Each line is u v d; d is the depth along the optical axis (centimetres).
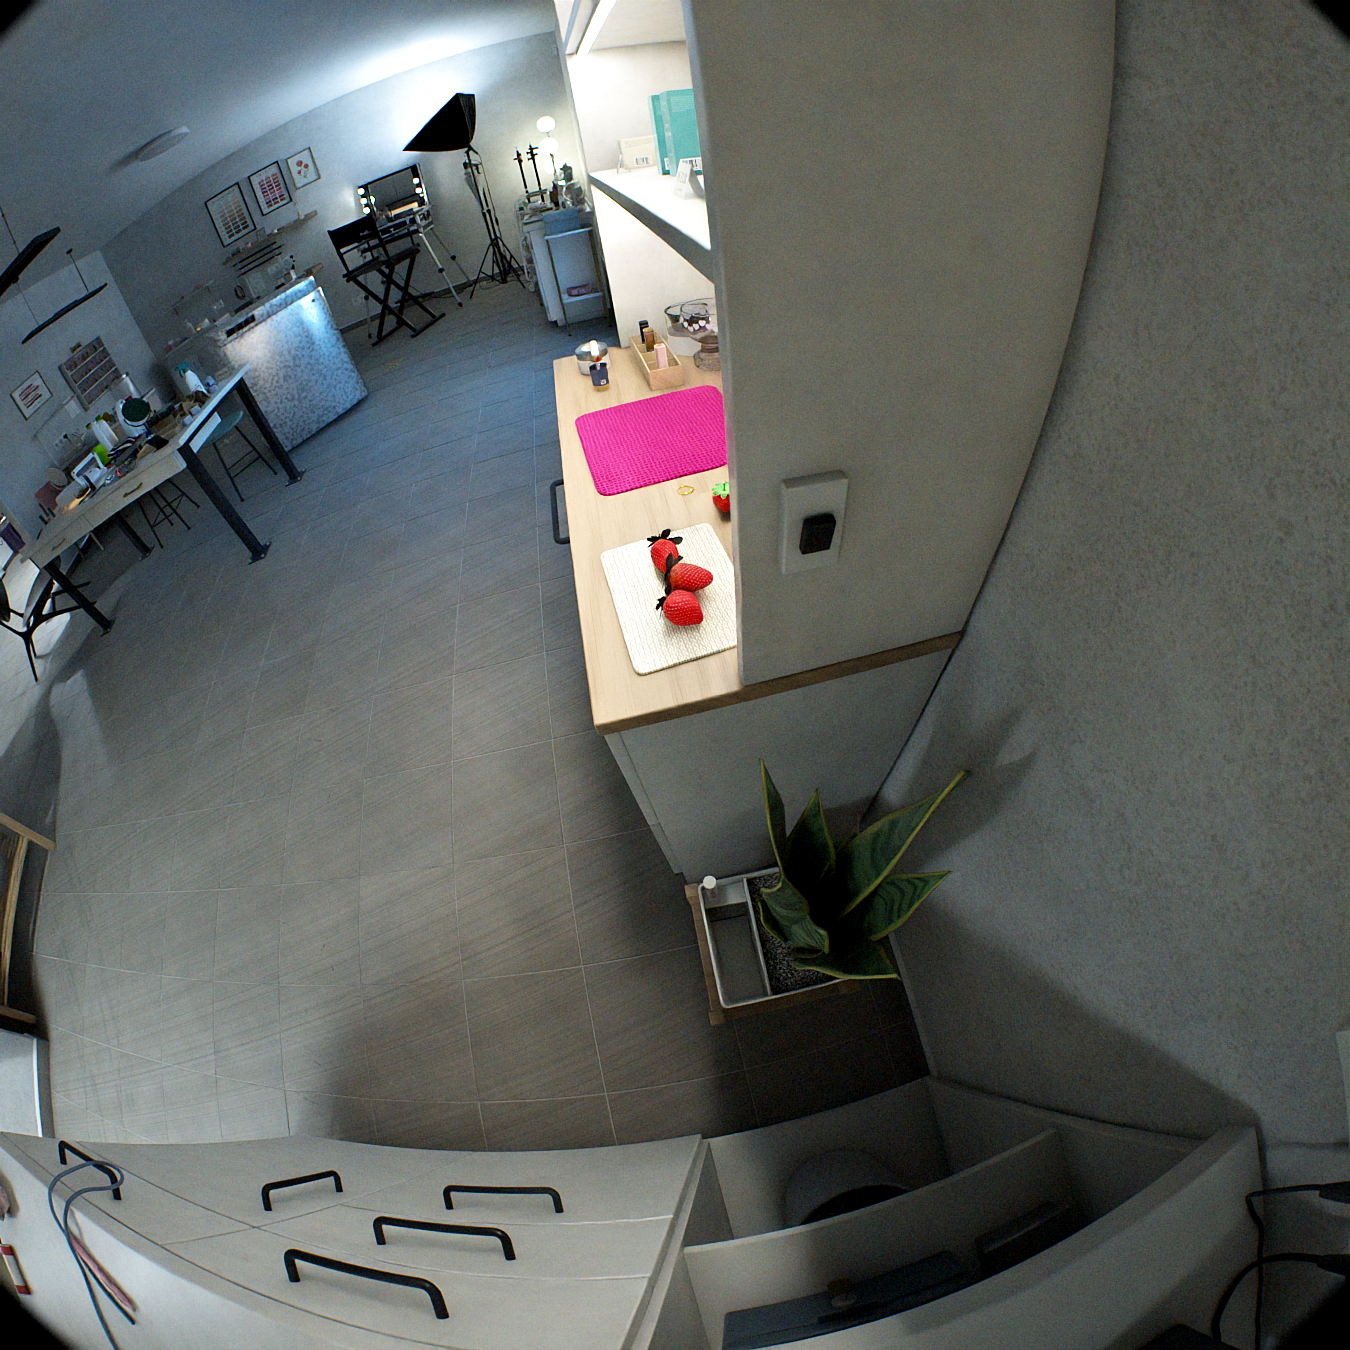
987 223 20.7
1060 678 40.3
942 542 42.0
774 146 17.4
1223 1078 18.3
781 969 66.9
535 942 113.2
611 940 112.2
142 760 156.6
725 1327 26.1
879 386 29.3
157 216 260.2
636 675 55.8
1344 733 13.6
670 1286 27.1
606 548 67.4
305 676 169.5
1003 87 13.9
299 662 173.9
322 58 152.8
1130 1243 11.7
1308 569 15.1
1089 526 32.7
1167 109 10.5
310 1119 85.3
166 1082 84.4
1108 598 32.5
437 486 225.1
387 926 117.0
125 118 78.3
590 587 63.7
